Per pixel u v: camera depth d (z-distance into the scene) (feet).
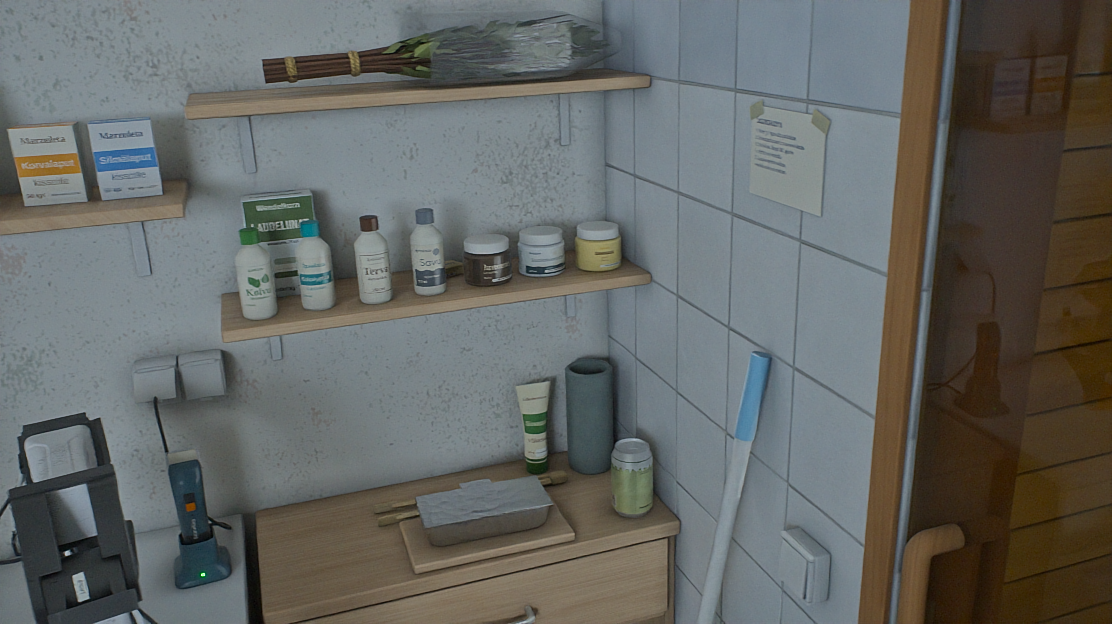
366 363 5.030
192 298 4.628
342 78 4.552
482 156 4.900
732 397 4.093
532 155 4.989
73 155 3.907
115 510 2.913
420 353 5.116
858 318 3.147
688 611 4.898
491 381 5.310
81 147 3.980
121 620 2.843
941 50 2.583
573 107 4.985
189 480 4.352
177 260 4.551
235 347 4.771
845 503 3.375
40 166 3.887
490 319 5.193
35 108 4.159
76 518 2.966
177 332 4.653
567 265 4.921
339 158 4.661
